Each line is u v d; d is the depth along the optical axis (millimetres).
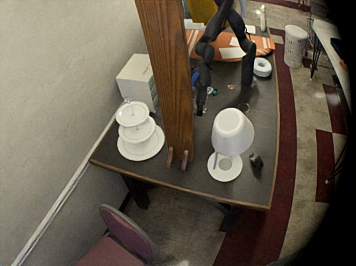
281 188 1457
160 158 1166
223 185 928
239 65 1469
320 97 1842
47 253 1139
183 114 869
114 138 1365
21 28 823
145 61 1395
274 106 1112
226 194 890
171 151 1070
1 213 853
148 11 625
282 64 2489
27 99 918
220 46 1697
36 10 863
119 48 1438
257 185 848
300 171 1452
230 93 1316
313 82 2040
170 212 1760
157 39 684
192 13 1500
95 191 1476
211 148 1098
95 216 1535
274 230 1224
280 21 3268
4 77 805
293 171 1497
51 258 1175
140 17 655
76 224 1350
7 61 803
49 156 1075
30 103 935
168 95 839
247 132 735
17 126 894
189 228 1591
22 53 855
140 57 1445
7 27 768
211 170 995
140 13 644
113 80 1439
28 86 911
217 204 1139
